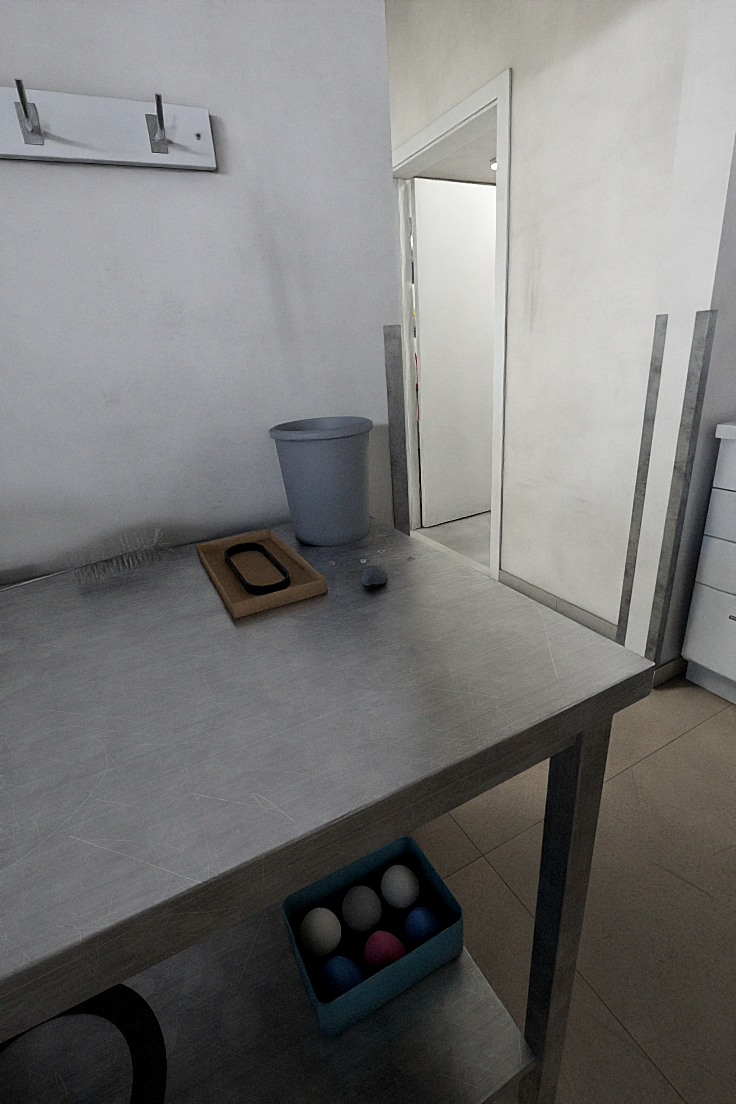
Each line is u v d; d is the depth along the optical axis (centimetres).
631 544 167.8
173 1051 73.0
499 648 49.1
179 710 43.8
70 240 66.8
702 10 115.4
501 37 182.5
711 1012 89.4
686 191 128.3
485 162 491.5
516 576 247.2
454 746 37.5
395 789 34.3
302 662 49.4
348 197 81.3
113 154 64.8
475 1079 67.8
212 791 35.2
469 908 110.3
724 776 137.4
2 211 62.7
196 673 48.9
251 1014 76.8
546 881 58.0
